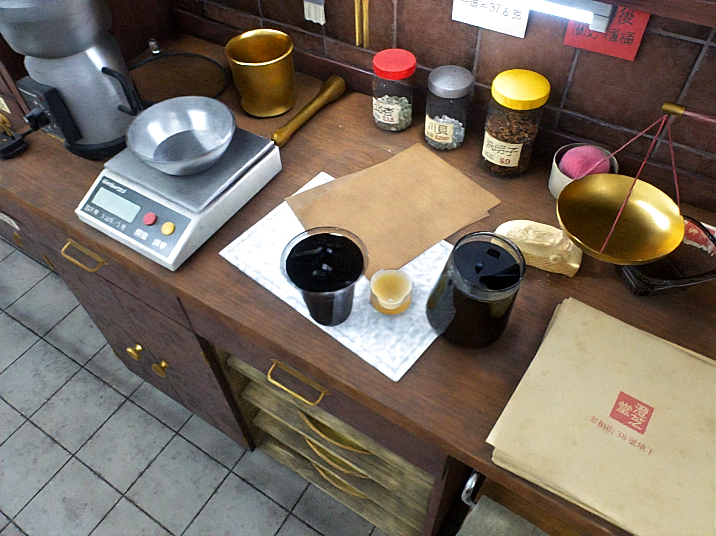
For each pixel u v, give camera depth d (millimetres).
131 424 1582
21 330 1799
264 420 1320
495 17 844
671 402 639
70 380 1678
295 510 1419
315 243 676
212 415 1386
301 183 927
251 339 773
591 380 659
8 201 1070
